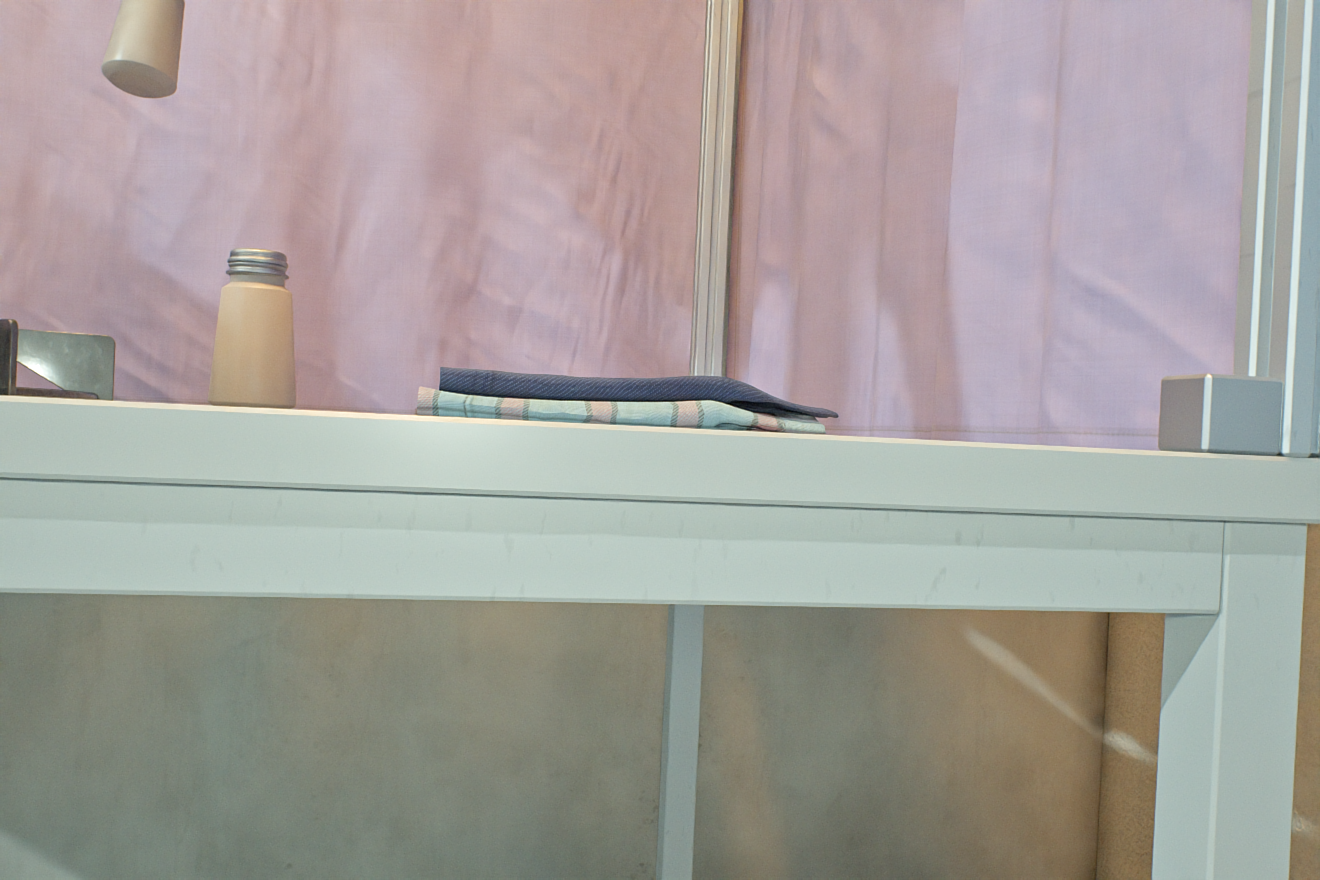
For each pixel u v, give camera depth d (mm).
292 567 351
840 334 971
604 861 1442
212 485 346
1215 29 549
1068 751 1576
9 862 1297
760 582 379
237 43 1212
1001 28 716
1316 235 405
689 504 374
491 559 362
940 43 823
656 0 1316
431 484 348
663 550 373
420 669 1389
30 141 1189
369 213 1259
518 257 1293
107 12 1205
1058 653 1569
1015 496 385
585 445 357
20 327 1187
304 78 1233
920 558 390
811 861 1500
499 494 354
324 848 1369
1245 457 402
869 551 386
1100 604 403
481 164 1285
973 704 1544
